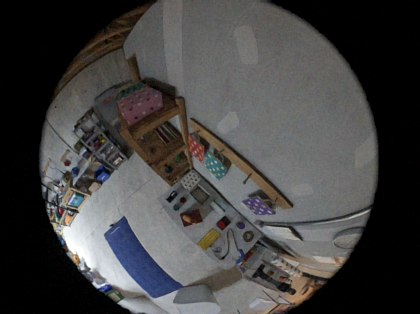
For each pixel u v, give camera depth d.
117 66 0.765
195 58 0.254
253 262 0.661
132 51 0.475
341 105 0.061
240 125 0.344
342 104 0.057
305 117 0.157
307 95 0.122
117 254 0.909
